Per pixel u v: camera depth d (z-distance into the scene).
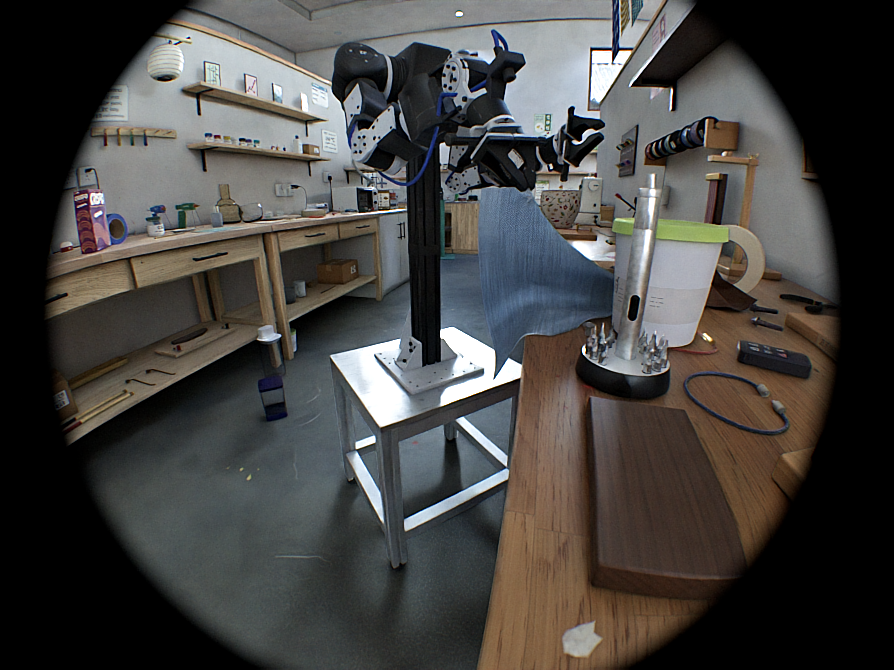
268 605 0.748
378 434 0.725
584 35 4.925
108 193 1.425
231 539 0.921
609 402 0.248
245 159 2.259
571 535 0.165
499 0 4.406
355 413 1.553
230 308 2.269
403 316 2.824
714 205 1.036
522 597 0.137
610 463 0.189
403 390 0.844
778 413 0.247
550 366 0.343
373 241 3.079
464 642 0.690
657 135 1.792
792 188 0.710
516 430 0.250
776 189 0.784
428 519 0.870
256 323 2.057
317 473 1.200
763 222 0.853
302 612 0.742
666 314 0.357
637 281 0.284
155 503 1.007
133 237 1.455
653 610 0.124
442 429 1.445
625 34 4.759
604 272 0.489
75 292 0.922
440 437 1.396
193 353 1.583
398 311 2.949
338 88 0.672
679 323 0.358
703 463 0.183
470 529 0.989
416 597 0.794
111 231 1.220
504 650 0.116
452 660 0.651
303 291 2.509
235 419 1.488
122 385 1.271
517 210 0.448
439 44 5.515
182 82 1.704
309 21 4.847
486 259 0.484
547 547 0.160
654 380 0.279
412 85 0.509
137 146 1.531
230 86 2.038
